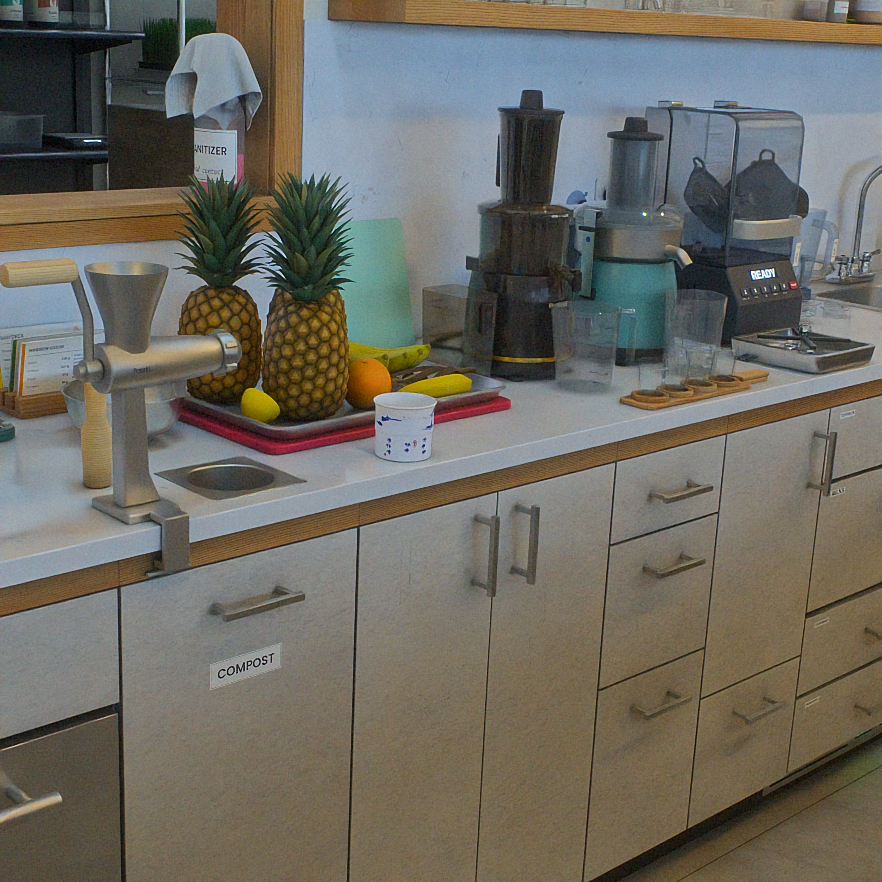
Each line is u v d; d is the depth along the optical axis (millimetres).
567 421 2222
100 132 4841
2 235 2144
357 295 2600
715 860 2766
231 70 2381
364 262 2610
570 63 2880
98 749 1728
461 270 2807
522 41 2778
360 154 2573
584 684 2356
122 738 1751
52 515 1710
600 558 2308
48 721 1671
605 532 2301
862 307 3284
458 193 2755
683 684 2554
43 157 4332
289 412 2075
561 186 2944
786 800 2996
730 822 2903
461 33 2668
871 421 2789
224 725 1853
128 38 4434
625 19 2681
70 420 2108
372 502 1940
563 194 2954
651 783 2557
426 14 2357
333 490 1861
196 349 1715
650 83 3057
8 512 1713
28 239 2174
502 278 2427
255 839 1936
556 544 2225
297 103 2449
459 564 2085
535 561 2133
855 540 2853
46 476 1851
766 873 2731
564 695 2326
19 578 1579
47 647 1647
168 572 1719
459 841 2230
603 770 2448
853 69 3556
